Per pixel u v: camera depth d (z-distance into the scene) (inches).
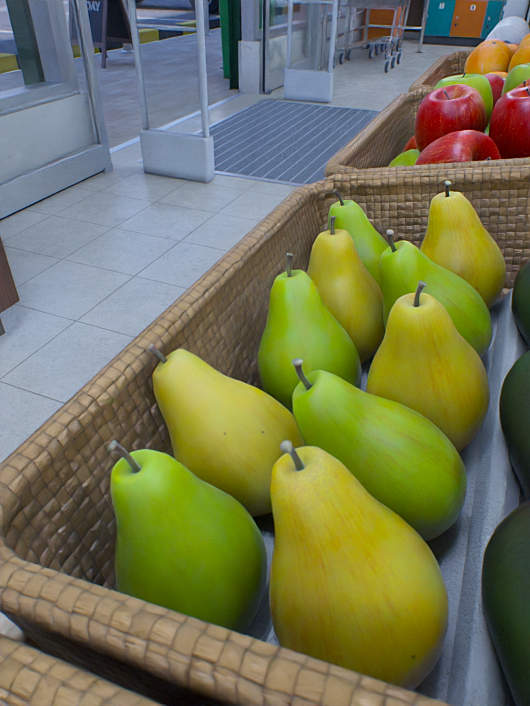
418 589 7.25
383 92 167.91
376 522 7.40
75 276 70.17
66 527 9.18
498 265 15.78
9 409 49.60
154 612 5.91
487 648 8.25
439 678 8.47
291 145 119.03
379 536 7.32
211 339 13.15
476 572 9.41
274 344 12.92
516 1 150.27
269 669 5.14
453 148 18.75
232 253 14.32
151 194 94.45
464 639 8.61
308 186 18.61
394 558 7.28
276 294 12.76
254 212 88.29
